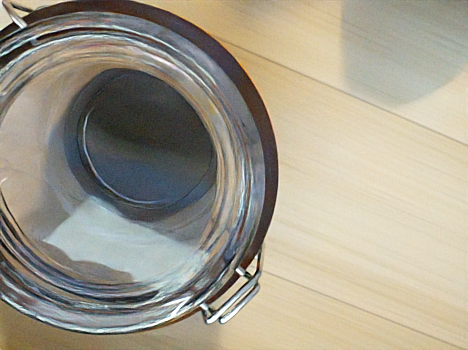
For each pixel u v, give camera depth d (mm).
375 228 249
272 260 250
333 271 252
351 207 247
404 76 237
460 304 256
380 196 246
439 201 247
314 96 237
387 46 234
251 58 234
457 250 252
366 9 232
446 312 257
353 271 252
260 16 231
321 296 254
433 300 256
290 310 255
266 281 252
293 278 252
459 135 242
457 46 235
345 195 246
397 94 238
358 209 247
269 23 232
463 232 250
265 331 256
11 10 141
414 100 239
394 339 259
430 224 249
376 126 240
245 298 154
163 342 256
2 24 229
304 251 250
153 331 255
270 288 253
